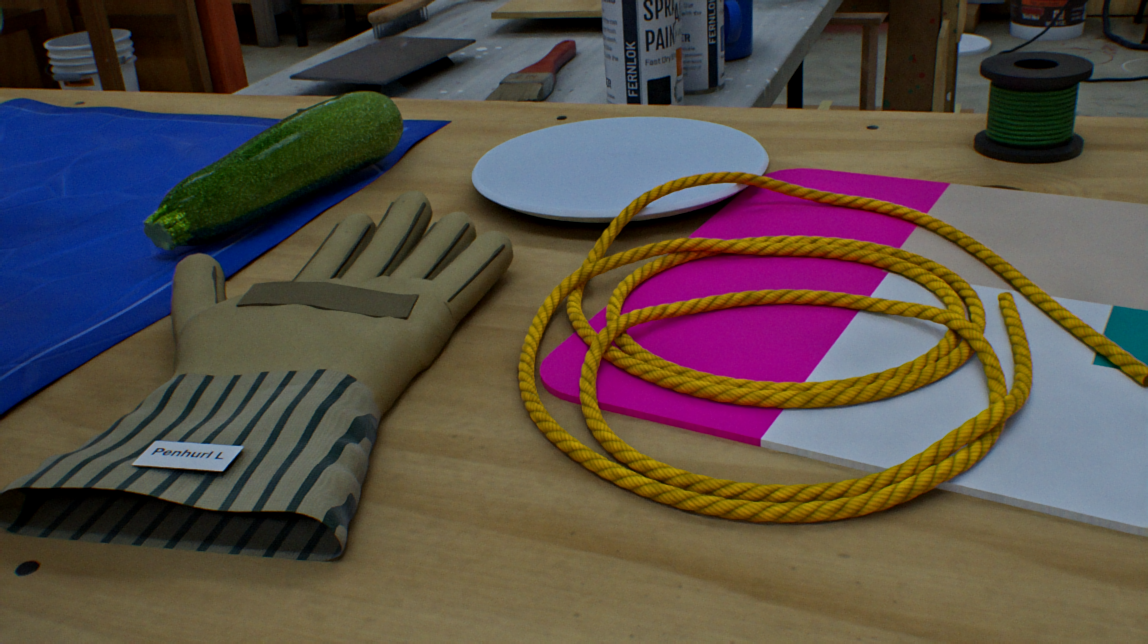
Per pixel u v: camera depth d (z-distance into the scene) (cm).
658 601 33.7
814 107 374.8
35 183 73.3
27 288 58.6
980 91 378.2
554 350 47.8
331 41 524.3
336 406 41.0
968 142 69.1
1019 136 65.1
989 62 66.3
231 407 42.4
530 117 80.7
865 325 47.8
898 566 34.4
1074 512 35.6
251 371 44.1
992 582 33.4
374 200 67.2
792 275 52.8
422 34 157.1
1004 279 50.9
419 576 35.5
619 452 40.1
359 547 37.1
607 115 79.8
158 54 364.0
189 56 351.4
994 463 38.2
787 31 143.0
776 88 127.2
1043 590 33.0
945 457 37.8
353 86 133.4
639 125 72.4
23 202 70.0
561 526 37.3
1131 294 48.7
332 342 45.0
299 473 37.5
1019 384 40.9
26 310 55.9
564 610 33.6
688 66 118.6
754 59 131.4
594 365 44.6
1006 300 47.7
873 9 216.0
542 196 63.7
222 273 53.5
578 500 38.6
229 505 36.7
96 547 38.1
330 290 48.8
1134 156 64.9
